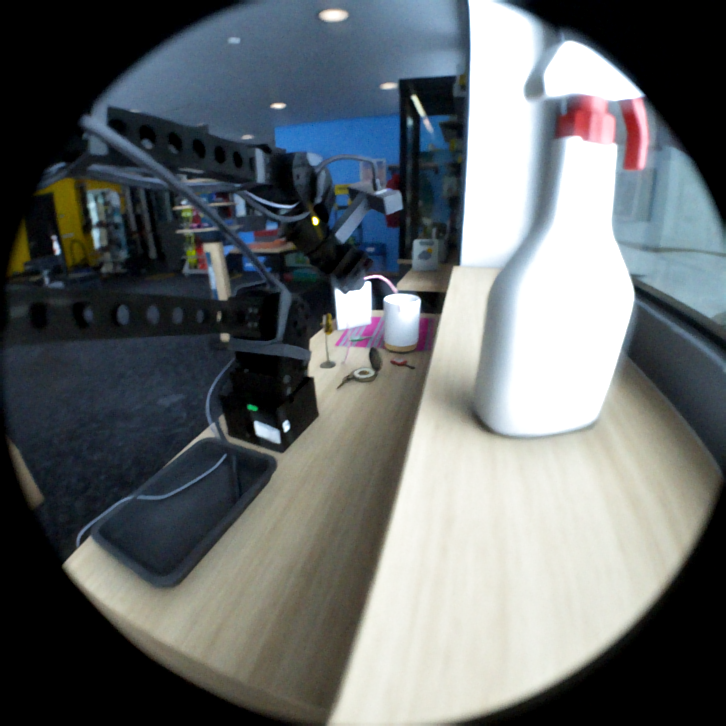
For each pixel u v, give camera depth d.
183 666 0.238
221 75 2.825
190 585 0.253
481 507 0.175
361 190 0.505
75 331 0.176
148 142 5.765
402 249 2.099
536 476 0.194
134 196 8.240
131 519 0.302
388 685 0.101
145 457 1.587
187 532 0.298
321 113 4.501
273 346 0.387
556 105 0.664
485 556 0.149
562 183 0.174
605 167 0.170
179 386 2.263
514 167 0.745
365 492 0.352
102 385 2.279
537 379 0.203
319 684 0.191
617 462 0.200
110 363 2.632
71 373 2.464
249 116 4.386
